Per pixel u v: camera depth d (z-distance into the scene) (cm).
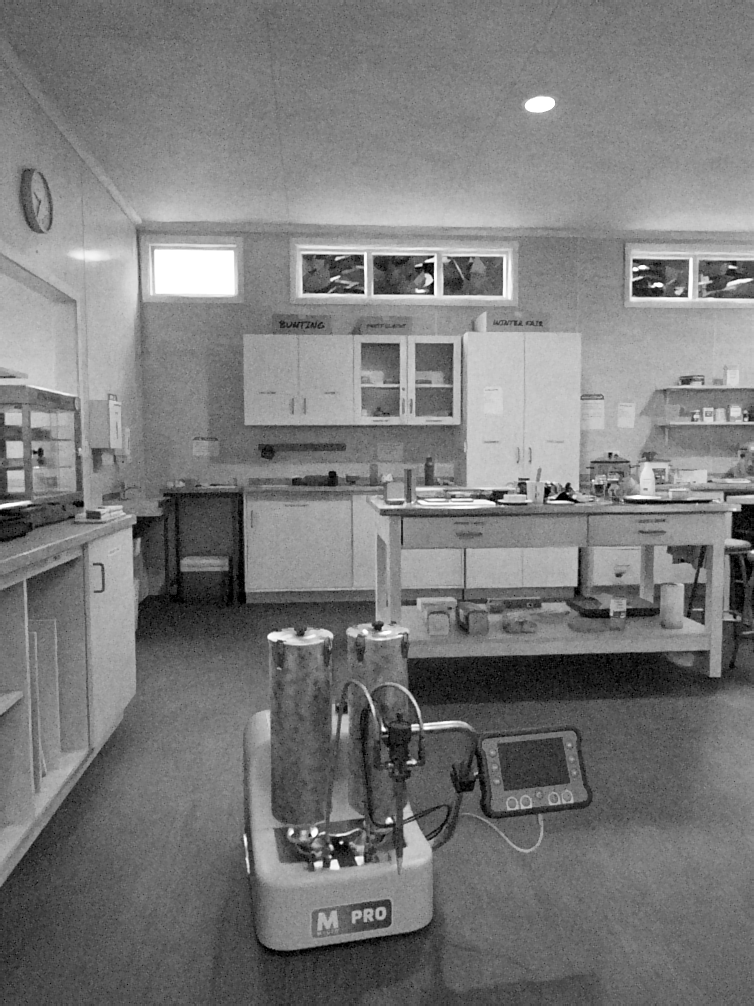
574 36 316.2
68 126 398.4
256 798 191.3
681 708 322.9
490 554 555.6
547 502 357.5
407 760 157.9
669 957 164.1
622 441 610.4
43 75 346.5
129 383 539.7
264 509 546.8
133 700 337.0
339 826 188.4
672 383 610.1
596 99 372.9
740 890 189.0
